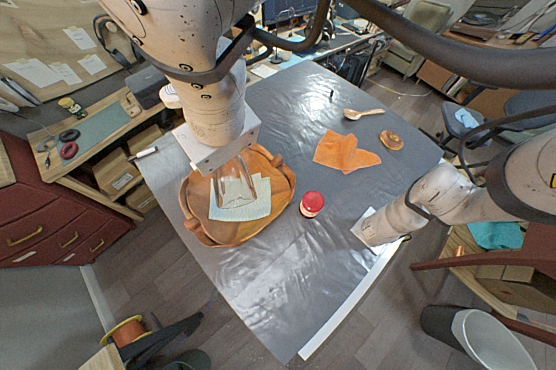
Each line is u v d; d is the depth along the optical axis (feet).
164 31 0.214
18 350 2.244
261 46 3.724
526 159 0.416
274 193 1.908
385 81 7.355
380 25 0.210
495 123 0.452
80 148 2.435
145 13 0.189
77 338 2.670
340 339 3.467
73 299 3.013
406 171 2.174
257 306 1.539
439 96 7.222
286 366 3.238
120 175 3.255
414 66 6.424
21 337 2.312
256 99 2.641
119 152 3.419
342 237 1.815
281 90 2.746
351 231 1.828
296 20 4.371
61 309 2.762
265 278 1.643
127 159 2.096
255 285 1.615
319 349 3.385
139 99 2.566
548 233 2.003
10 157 2.185
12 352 2.214
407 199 1.080
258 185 1.955
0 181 1.896
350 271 1.676
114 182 3.231
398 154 2.285
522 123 3.596
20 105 2.334
